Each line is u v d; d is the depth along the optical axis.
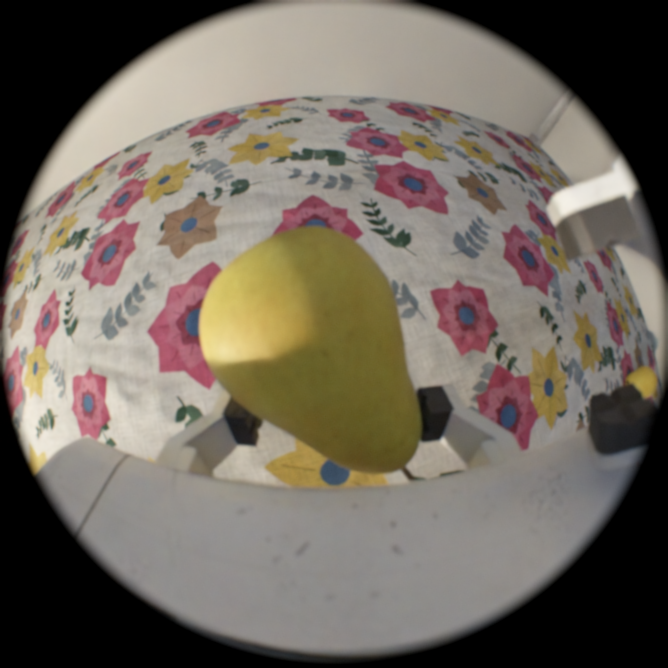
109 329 0.191
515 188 0.332
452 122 0.399
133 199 0.249
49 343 0.171
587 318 0.258
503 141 0.419
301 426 0.063
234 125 0.316
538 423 0.200
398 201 0.271
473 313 0.232
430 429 0.083
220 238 0.234
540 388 0.213
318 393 0.056
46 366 0.161
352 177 0.278
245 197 0.254
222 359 0.058
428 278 0.239
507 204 0.307
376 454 0.068
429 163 0.311
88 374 0.172
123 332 0.192
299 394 0.055
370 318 0.059
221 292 0.056
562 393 0.214
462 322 0.228
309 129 0.316
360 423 0.063
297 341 0.051
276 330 0.051
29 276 0.192
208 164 0.274
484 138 0.396
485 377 0.212
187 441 0.065
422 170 0.301
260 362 0.053
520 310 0.241
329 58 0.284
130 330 0.194
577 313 0.257
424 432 0.084
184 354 0.194
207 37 0.169
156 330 0.197
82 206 0.244
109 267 0.213
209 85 0.272
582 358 0.233
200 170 0.269
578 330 0.247
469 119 0.433
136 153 0.291
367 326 0.058
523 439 0.194
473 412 0.076
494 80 0.313
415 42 0.245
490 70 0.285
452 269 0.246
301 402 0.057
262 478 0.169
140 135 0.299
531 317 0.241
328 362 0.054
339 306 0.054
